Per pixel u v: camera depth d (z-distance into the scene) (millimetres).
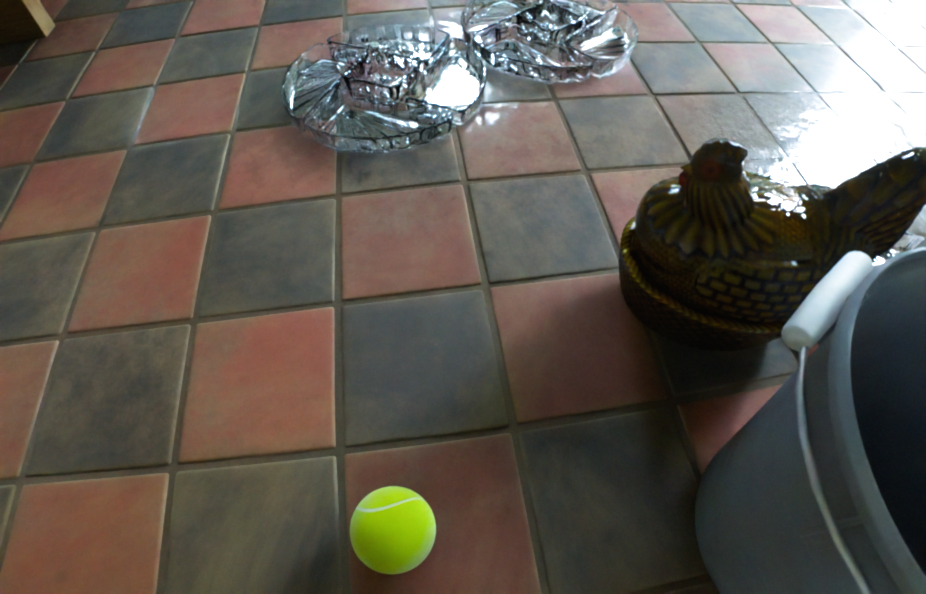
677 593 366
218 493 404
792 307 387
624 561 381
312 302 515
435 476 419
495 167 629
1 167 637
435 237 564
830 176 641
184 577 365
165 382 459
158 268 535
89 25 863
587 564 380
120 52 799
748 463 306
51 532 377
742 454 323
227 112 693
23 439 421
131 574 363
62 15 892
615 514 402
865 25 914
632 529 395
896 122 724
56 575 359
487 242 561
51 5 921
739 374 474
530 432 442
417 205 590
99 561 367
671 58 791
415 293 525
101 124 684
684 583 373
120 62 780
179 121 684
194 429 435
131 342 483
